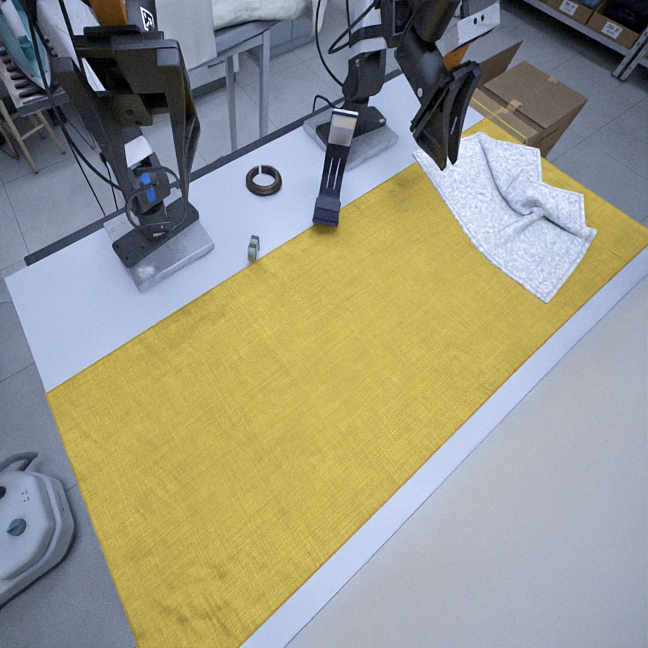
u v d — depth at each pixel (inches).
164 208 26.64
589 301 27.58
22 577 43.19
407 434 22.84
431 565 12.47
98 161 83.77
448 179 32.82
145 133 88.47
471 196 31.94
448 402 23.81
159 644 17.95
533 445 14.75
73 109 91.71
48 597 47.38
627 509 7.44
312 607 18.82
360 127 33.82
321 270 28.23
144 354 24.80
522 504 11.04
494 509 12.33
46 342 25.08
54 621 46.30
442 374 24.67
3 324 64.75
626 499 7.72
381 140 34.17
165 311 26.38
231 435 22.57
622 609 5.66
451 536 13.29
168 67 11.39
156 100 14.44
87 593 47.66
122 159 14.78
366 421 23.15
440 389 24.20
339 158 30.22
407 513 20.89
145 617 18.42
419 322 26.41
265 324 26.03
